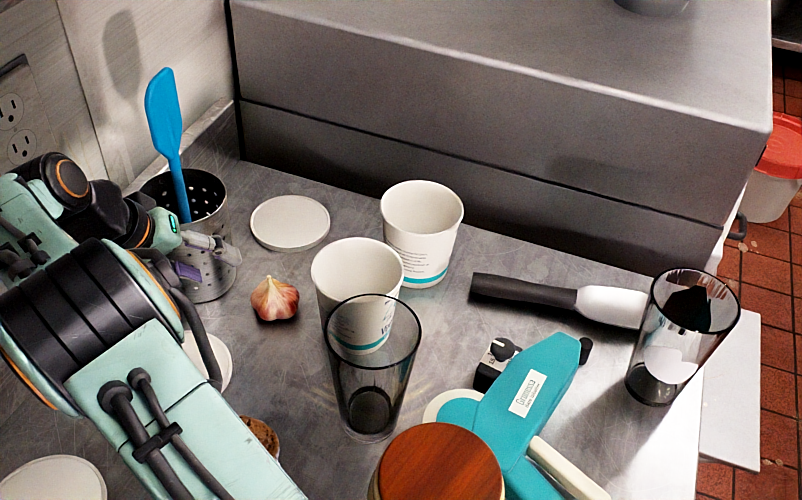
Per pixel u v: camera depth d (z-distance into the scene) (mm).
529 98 860
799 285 2256
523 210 976
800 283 2263
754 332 1499
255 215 953
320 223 952
